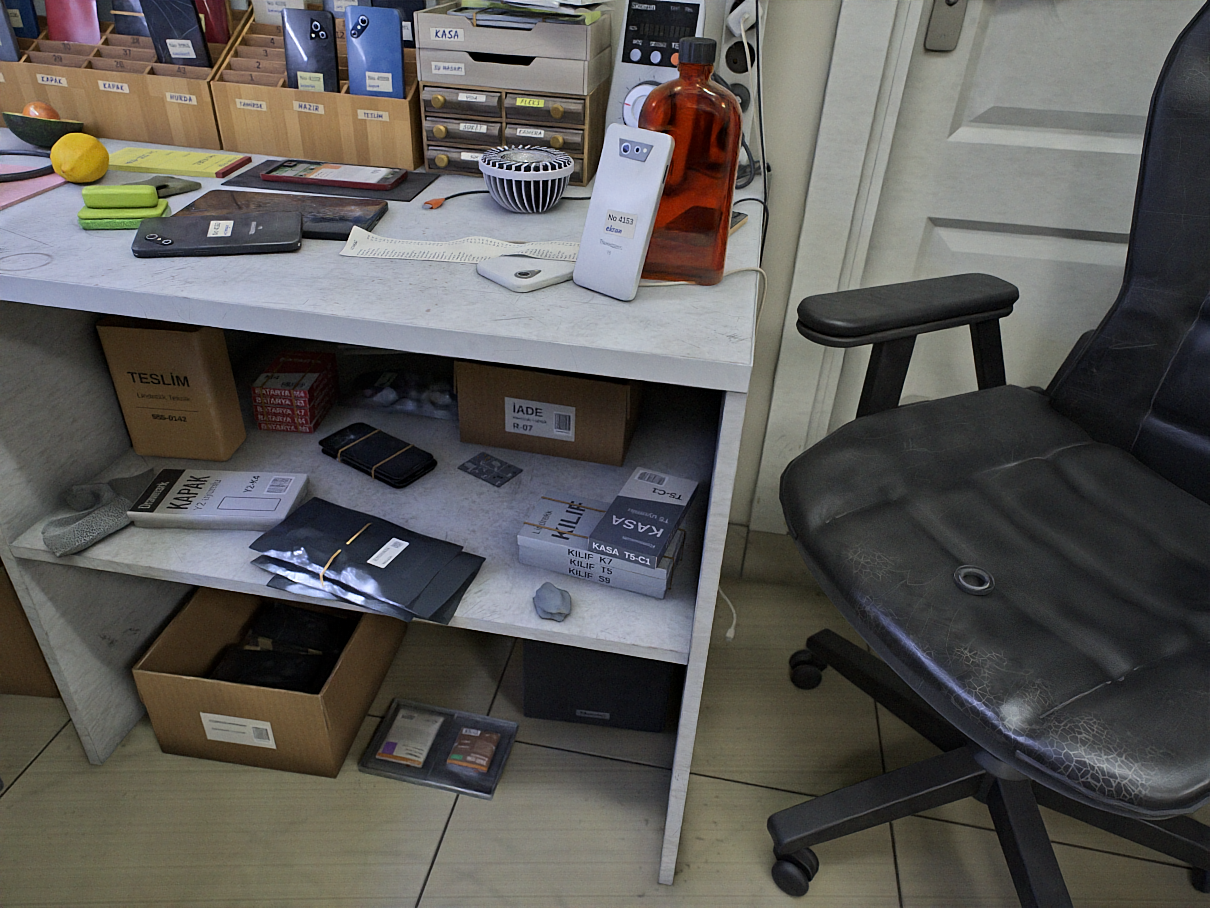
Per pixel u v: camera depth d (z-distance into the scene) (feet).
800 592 5.149
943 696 2.515
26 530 3.295
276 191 3.328
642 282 2.693
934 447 3.332
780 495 3.252
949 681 2.498
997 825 3.482
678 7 3.339
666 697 4.020
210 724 3.821
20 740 4.025
